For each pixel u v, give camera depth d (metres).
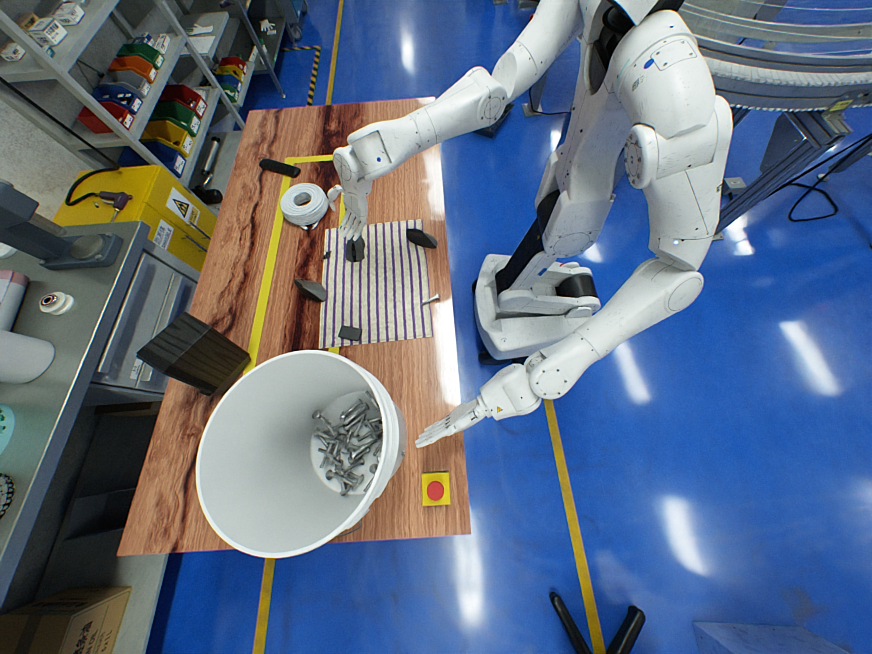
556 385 0.584
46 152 1.309
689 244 0.482
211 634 1.250
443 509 0.709
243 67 2.290
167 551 0.695
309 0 3.364
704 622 1.208
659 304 0.540
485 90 0.626
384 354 0.864
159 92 1.533
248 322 0.919
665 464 1.438
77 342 0.864
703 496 1.382
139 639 1.091
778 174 1.500
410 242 1.011
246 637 1.242
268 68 2.463
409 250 0.994
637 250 1.918
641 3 0.397
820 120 1.324
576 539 1.333
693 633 1.200
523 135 2.376
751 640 1.104
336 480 0.735
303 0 3.159
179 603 1.294
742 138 2.279
